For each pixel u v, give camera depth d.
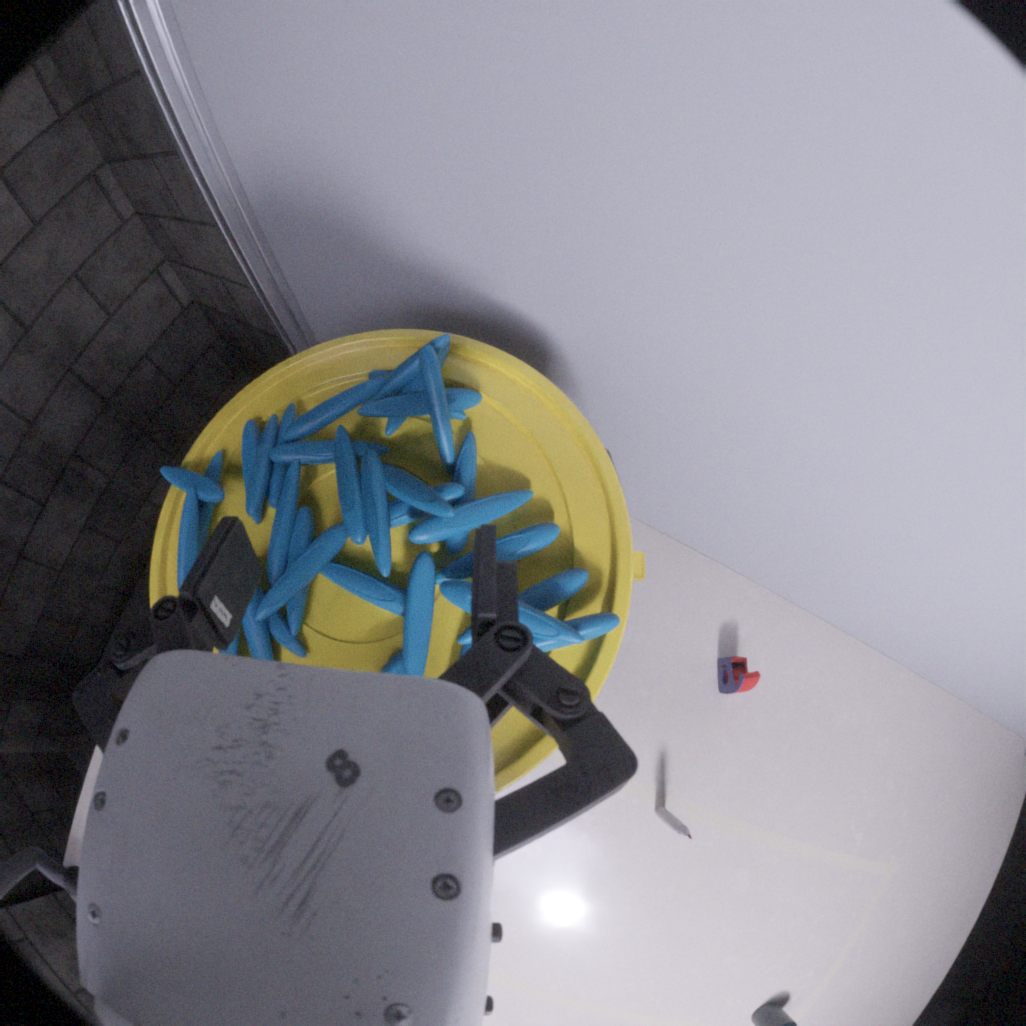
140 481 1.267
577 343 0.399
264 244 0.458
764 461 0.398
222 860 0.054
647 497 0.588
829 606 0.563
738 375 0.328
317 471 0.275
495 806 0.088
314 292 0.530
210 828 0.058
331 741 0.081
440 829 0.070
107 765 0.063
